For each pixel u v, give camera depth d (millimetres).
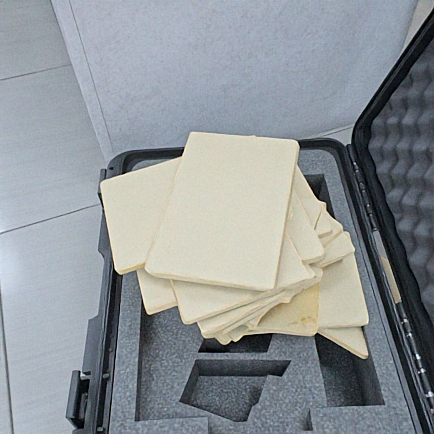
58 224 885
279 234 530
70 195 928
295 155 595
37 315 775
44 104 1095
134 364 591
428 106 645
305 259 545
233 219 548
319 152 799
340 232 640
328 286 640
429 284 595
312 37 818
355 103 979
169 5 686
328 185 755
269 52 808
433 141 620
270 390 597
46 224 886
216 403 649
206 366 643
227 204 561
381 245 832
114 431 547
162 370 617
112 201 600
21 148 1011
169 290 538
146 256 545
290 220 576
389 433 536
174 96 803
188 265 518
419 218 640
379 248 828
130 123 811
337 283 640
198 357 625
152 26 700
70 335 752
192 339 641
